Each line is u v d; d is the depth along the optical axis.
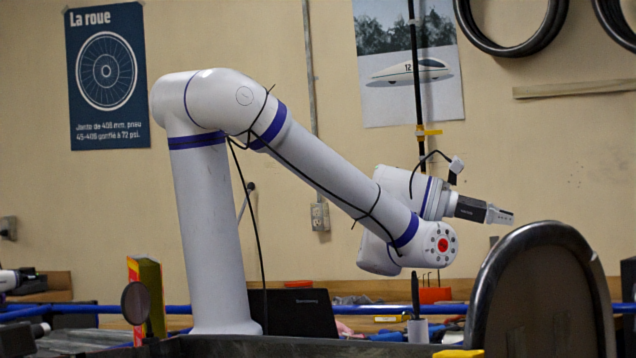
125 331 4.954
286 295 3.858
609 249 5.845
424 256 3.560
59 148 7.123
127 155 6.932
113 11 6.915
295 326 3.881
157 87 3.465
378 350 2.716
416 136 6.144
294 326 3.882
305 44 6.405
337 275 6.441
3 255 7.342
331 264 6.452
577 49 5.852
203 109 3.325
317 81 6.422
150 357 2.975
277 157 3.406
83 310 5.236
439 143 6.167
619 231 5.820
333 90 6.388
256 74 6.566
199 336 2.997
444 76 6.132
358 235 6.379
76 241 7.113
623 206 5.805
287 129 3.364
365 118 6.315
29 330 2.833
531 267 2.281
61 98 7.097
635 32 5.732
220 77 3.309
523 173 5.998
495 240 5.950
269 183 6.573
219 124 3.333
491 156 6.060
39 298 6.954
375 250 3.685
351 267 6.406
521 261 2.255
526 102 5.971
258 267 6.630
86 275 7.098
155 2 6.798
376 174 3.722
